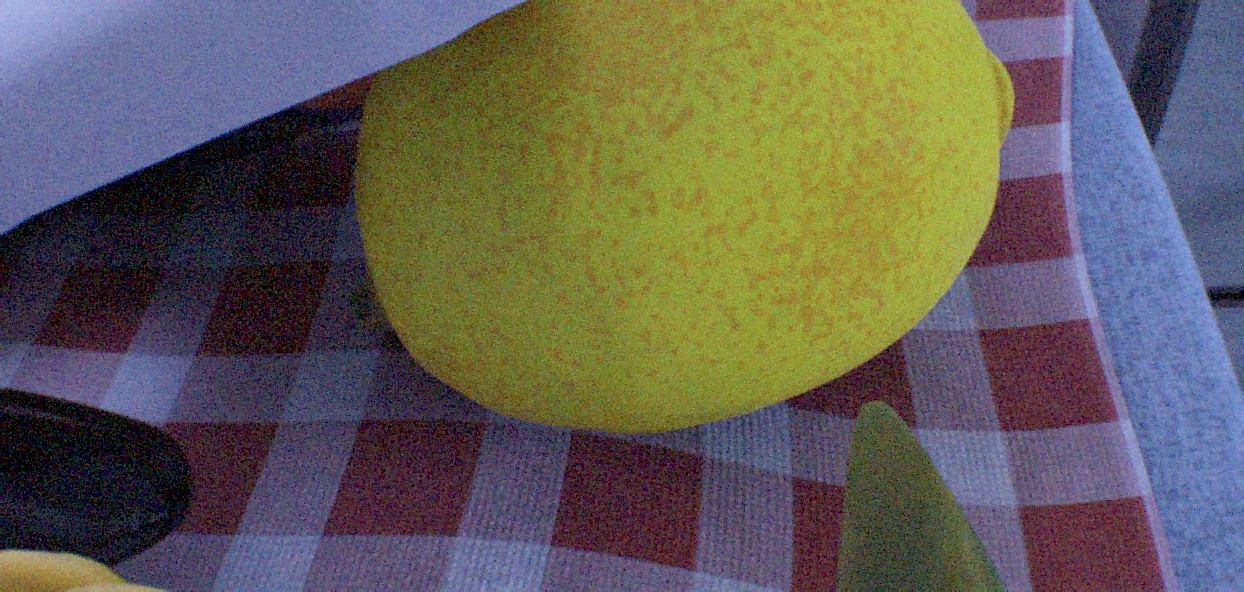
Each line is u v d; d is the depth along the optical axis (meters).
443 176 0.139
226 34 0.093
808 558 0.169
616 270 0.135
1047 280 0.200
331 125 0.220
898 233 0.142
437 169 0.139
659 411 0.149
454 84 0.140
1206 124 0.335
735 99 0.133
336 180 0.226
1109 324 0.194
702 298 0.137
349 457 0.184
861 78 0.137
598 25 0.136
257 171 0.229
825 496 0.175
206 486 0.181
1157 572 0.162
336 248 0.214
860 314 0.146
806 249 0.138
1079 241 0.205
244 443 0.186
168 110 0.101
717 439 0.183
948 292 0.199
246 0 0.091
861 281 0.143
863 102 0.137
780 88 0.134
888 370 0.190
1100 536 0.167
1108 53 0.245
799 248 0.138
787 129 0.134
